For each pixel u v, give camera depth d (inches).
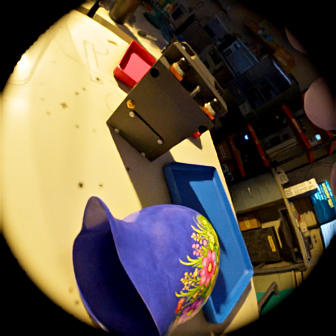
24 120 5.74
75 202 6.05
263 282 62.65
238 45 121.57
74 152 6.88
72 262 4.57
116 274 5.76
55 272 4.52
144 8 30.67
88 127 7.97
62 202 5.70
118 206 7.35
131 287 5.80
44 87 6.95
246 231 85.90
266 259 74.48
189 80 6.51
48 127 6.43
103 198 6.99
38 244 4.55
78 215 5.92
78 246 4.52
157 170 10.40
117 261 6.06
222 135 124.06
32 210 4.85
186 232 4.43
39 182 5.38
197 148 16.34
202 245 4.43
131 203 7.92
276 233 80.39
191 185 12.34
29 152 5.49
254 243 80.99
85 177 6.79
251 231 83.83
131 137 9.12
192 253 4.02
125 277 5.97
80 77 8.93
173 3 103.87
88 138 7.71
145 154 9.74
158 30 30.34
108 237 5.50
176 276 3.47
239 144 89.13
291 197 63.94
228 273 10.93
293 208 64.36
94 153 7.61
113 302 4.83
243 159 88.90
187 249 4.01
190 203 11.25
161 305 2.77
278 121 79.27
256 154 101.84
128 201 7.85
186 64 5.55
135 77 13.29
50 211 5.27
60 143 6.57
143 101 7.62
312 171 76.75
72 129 7.26
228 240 12.85
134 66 14.04
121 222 3.56
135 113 8.06
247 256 12.78
